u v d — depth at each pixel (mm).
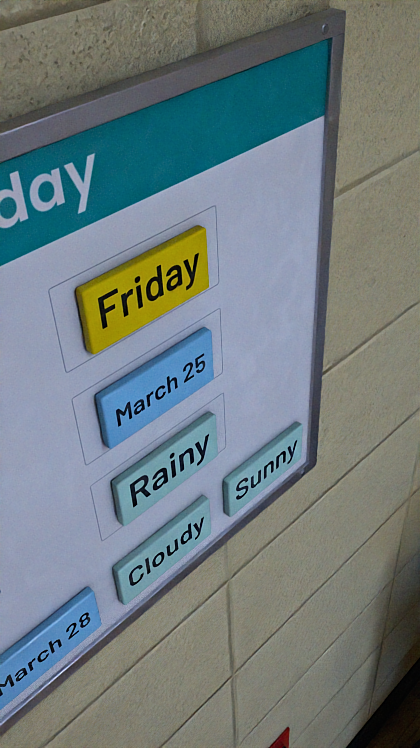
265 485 754
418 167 747
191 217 520
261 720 1122
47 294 456
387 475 1063
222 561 805
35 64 399
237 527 761
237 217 556
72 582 602
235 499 721
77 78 421
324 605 1106
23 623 578
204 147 499
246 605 901
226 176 528
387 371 907
